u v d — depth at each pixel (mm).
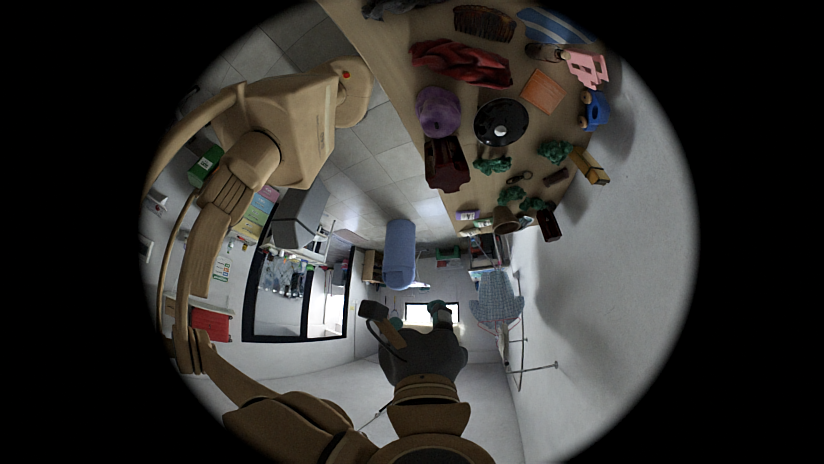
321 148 420
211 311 536
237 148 154
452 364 116
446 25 70
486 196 511
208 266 116
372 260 3417
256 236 1140
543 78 123
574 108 153
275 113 174
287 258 1681
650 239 93
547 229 510
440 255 3299
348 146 1091
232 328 767
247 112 133
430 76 174
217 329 517
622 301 168
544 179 387
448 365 114
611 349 146
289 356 1317
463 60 120
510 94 184
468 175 249
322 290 5473
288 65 308
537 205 463
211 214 126
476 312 1234
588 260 353
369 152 1176
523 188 451
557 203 501
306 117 248
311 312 4692
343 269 4374
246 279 1157
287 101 159
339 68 366
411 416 56
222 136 143
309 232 1301
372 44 104
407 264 2006
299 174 368
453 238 2911
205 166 482
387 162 1296
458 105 212
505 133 230
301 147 295
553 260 645
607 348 164
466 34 83
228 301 818
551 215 511
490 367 2057
